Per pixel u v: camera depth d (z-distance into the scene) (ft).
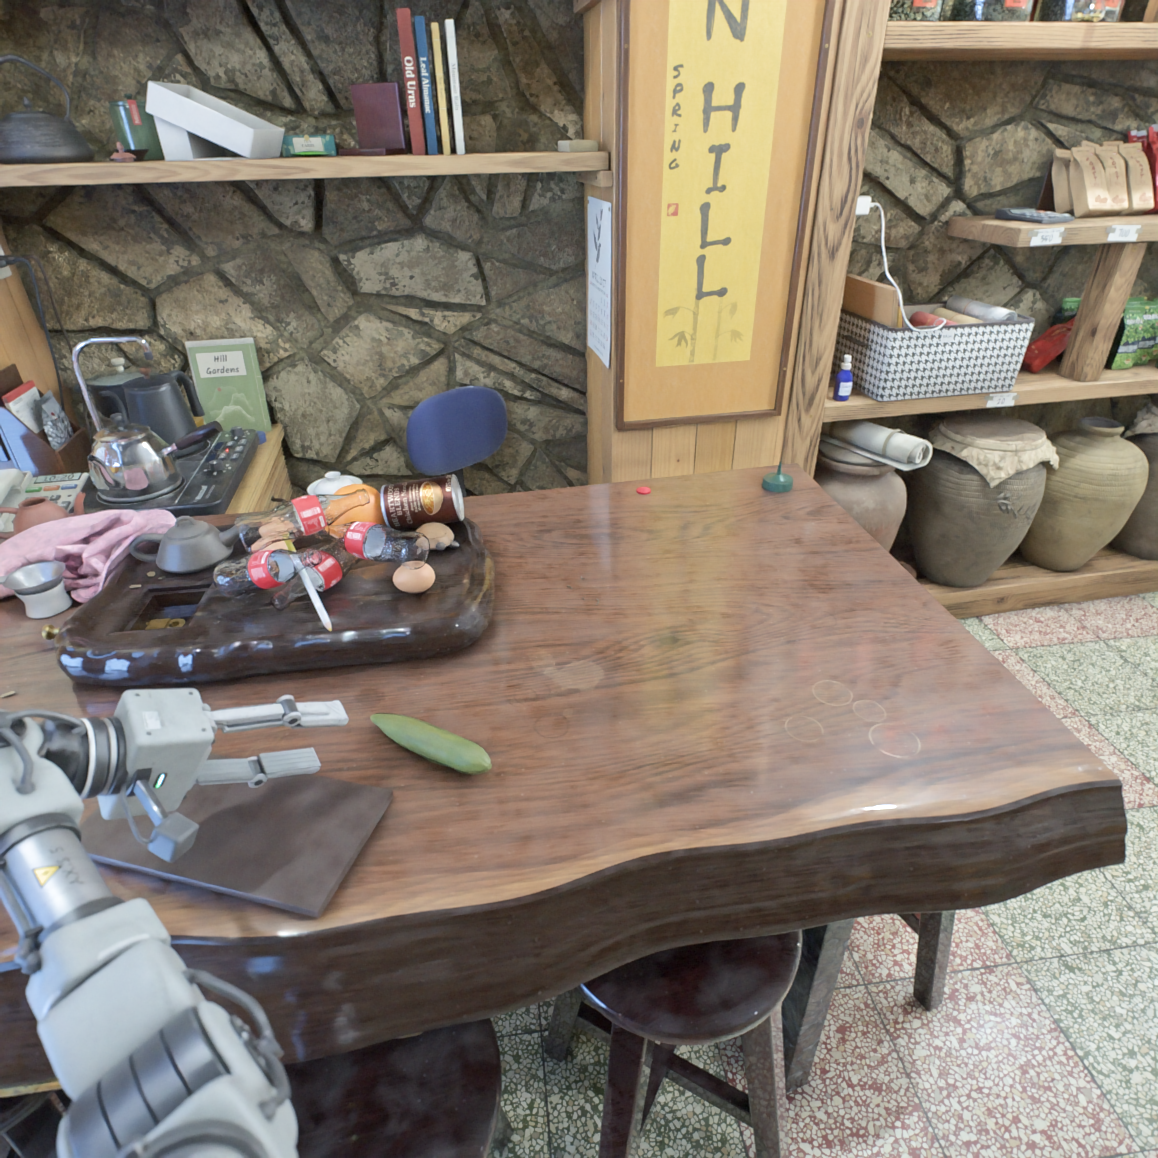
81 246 5.342
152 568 3.572
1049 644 7.258
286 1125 1.237
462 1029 2.560
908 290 6.853
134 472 4.458
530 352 6.386
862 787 2.494
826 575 3.688
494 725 2.787
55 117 4.560
